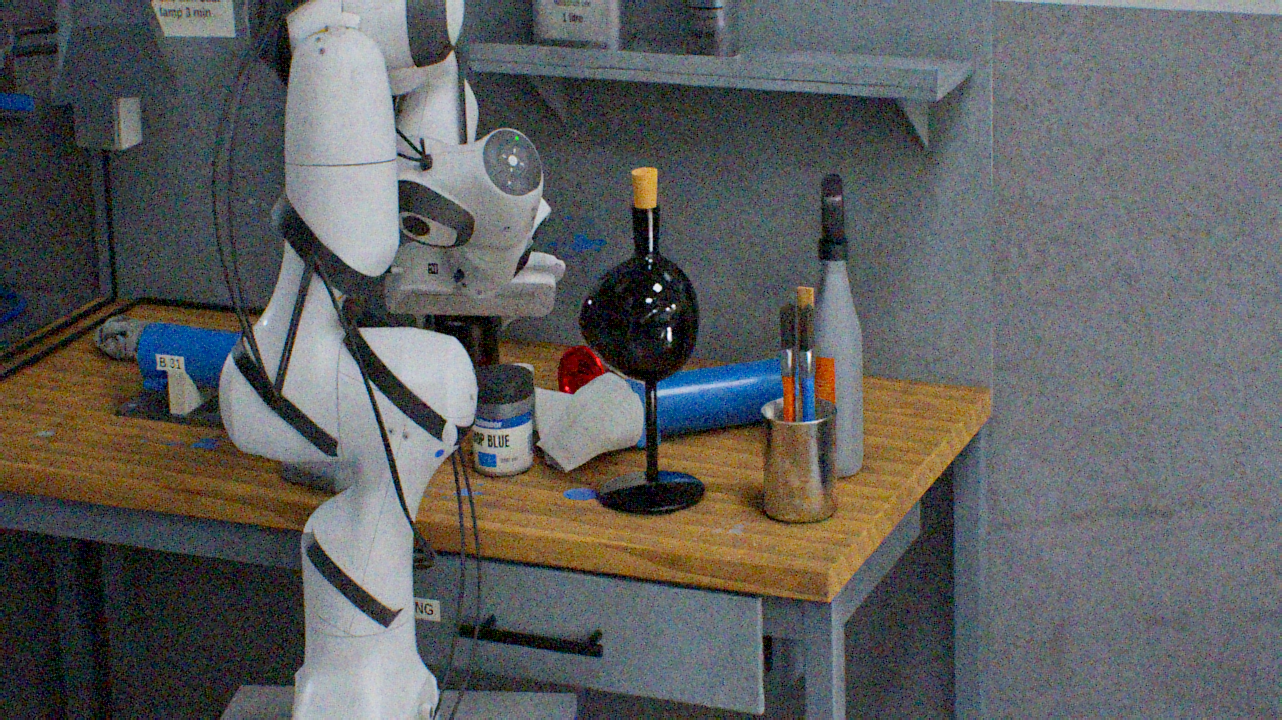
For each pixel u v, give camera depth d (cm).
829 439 321.1
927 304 360.9
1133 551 358.5
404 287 347.6
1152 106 345.3
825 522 322.1
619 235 375.7
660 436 345.5
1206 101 342.6
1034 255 355.2
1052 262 354.5
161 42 371.1
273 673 414.1
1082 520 360.3
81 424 361.5
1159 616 359.0
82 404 368.4
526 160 333.5
